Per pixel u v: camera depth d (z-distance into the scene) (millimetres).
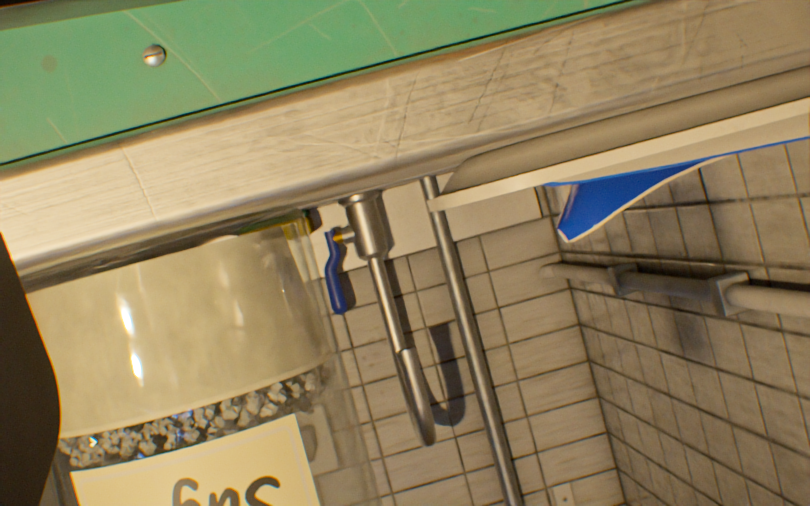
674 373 1343
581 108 375
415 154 371
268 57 382
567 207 459
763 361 1048
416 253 1766
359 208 1674
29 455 105
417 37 386
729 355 1136
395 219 1746
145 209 365
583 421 1787
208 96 381
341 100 369
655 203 1244
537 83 373
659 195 1223
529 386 1780
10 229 362
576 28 374
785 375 1003
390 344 1694
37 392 109
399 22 385
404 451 1768
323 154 369
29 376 108
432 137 371
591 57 374
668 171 449
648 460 1578
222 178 367
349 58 384
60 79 378
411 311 1766
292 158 368
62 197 363
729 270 1074
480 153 424
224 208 368
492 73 372
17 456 102
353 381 1761
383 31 385
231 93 381
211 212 368
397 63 372
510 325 1777
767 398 1062
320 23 383
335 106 369
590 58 374
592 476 1789
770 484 1114
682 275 1217
